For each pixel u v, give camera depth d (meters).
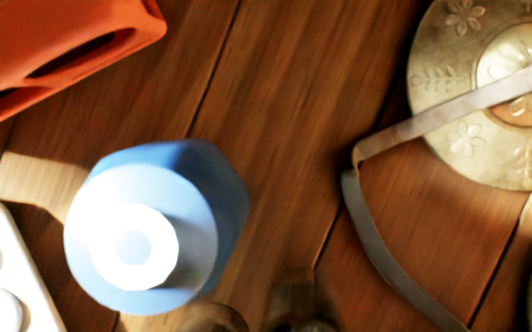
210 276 0.122
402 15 0.189
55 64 0.195
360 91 0.192
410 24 0.189
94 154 0.198
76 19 0.145
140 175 0.118
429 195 0.195
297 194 0.197
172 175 0.118
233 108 0.195
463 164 0.189
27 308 0.196
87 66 0.179
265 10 0.191
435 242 0.197
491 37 0.181
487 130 0.186
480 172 0.189
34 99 0.188
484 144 0.187
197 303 0.203
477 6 0.182
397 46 0.190
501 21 0.182
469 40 0.183
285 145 0.195
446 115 0.185
